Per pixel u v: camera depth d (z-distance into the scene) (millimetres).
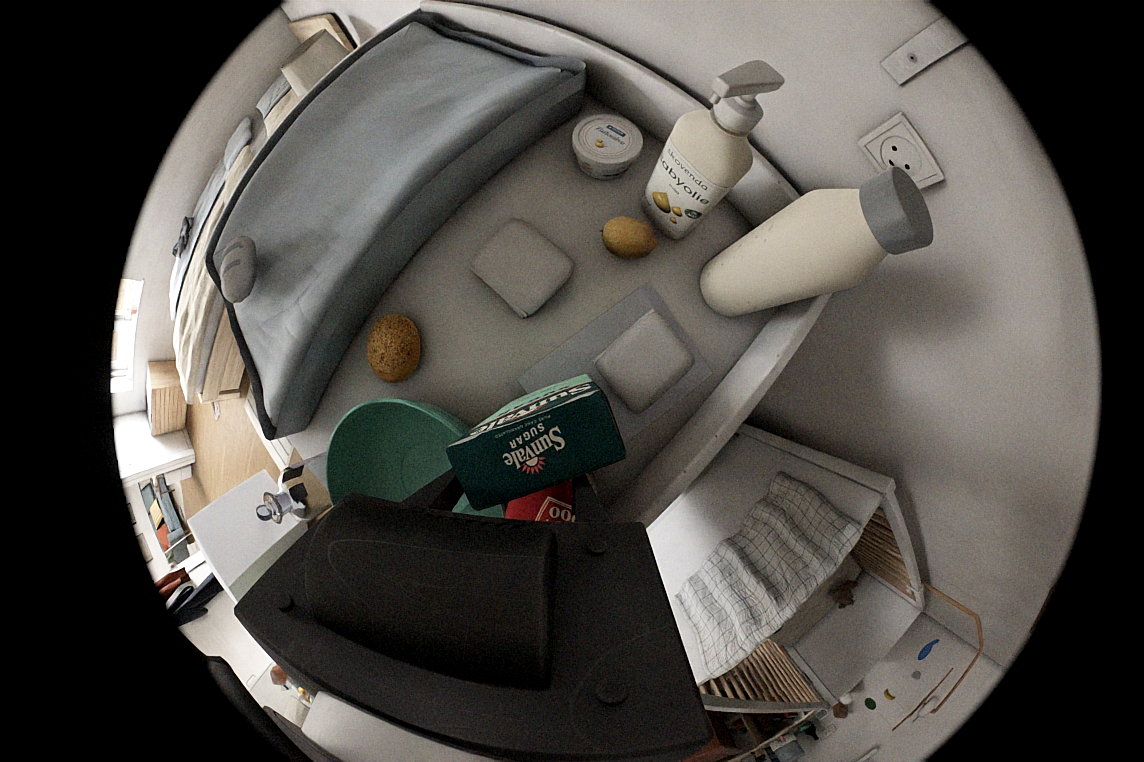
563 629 52
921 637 631
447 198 262
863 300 298
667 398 335
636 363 317
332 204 241
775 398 798
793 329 274
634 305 325
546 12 194
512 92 227
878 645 613
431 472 308
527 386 318
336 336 252
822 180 221
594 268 319
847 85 109
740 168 177
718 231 331
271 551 688
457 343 308
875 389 391
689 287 331
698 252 330
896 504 413
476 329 309
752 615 446
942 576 436
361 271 228
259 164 177
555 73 231
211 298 507
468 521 63
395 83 232
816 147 193
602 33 207
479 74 249
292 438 283
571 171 309
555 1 170
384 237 226
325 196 238
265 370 238
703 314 335
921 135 88
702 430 292
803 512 557
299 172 223
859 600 907
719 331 338
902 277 217
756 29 116
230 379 848
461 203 290
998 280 95
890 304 259
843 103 129
